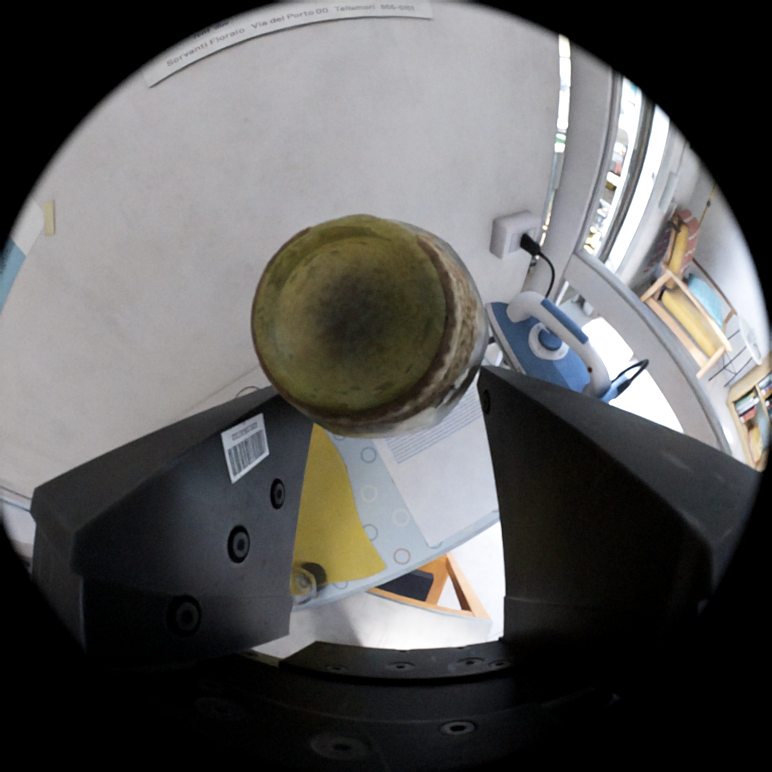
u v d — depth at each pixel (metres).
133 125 0.087
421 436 0.406
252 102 0.140
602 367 0.276
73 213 0.108
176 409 0.434
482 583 0.932
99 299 0.205
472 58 0.138
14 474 0.193
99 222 0.142
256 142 0.182
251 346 0.420
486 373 0.085
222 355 0.401
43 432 0.238
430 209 0.352
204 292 0.300
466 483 0.365
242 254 0.288
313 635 0.336
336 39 0.100
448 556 0.917
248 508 0.051
